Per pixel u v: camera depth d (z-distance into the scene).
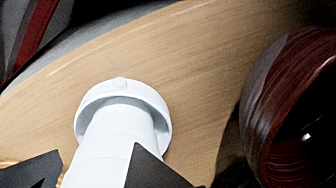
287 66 0.100
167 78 0.172
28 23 0.793
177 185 0.056
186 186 0.055
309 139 0.173
